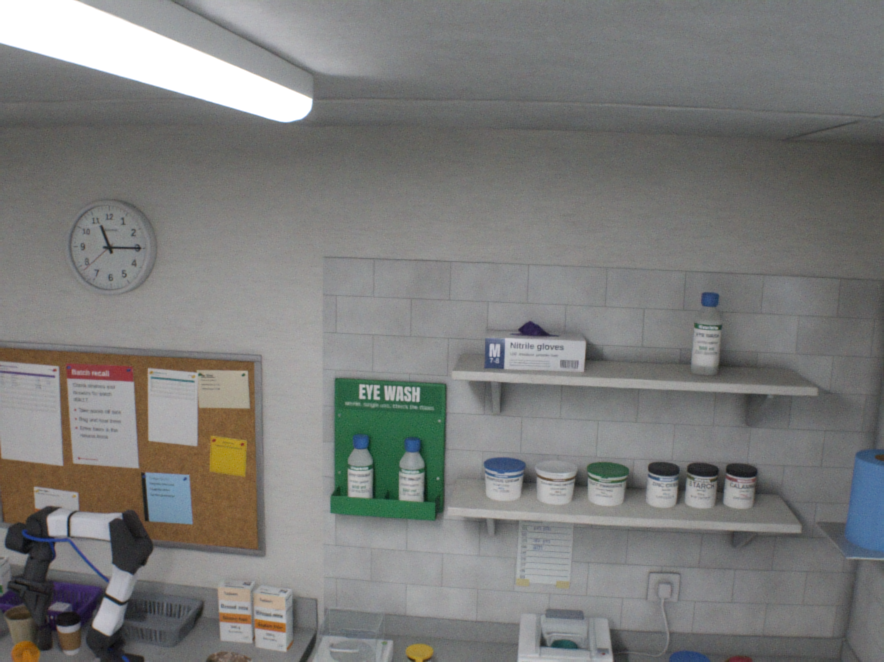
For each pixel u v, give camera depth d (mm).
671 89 1274
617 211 2123
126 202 2238
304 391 2277
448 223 2169
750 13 742
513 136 2119
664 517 2012
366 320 2223
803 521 2193
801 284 2099
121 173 2233
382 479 2274
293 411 2289
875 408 2128
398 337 2222
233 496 2335
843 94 1206
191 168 2212
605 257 2144
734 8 728
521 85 1307
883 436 2081
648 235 2125
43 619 1984
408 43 974
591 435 2212
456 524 2287
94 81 1318
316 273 2223
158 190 2230
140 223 2203
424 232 2179
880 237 2067
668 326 2149
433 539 2301
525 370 2021
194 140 2199
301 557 2356
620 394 2188
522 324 2184
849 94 1201
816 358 2124
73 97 1540
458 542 2295
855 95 1206
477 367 2039
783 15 740
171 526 2370
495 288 2177
